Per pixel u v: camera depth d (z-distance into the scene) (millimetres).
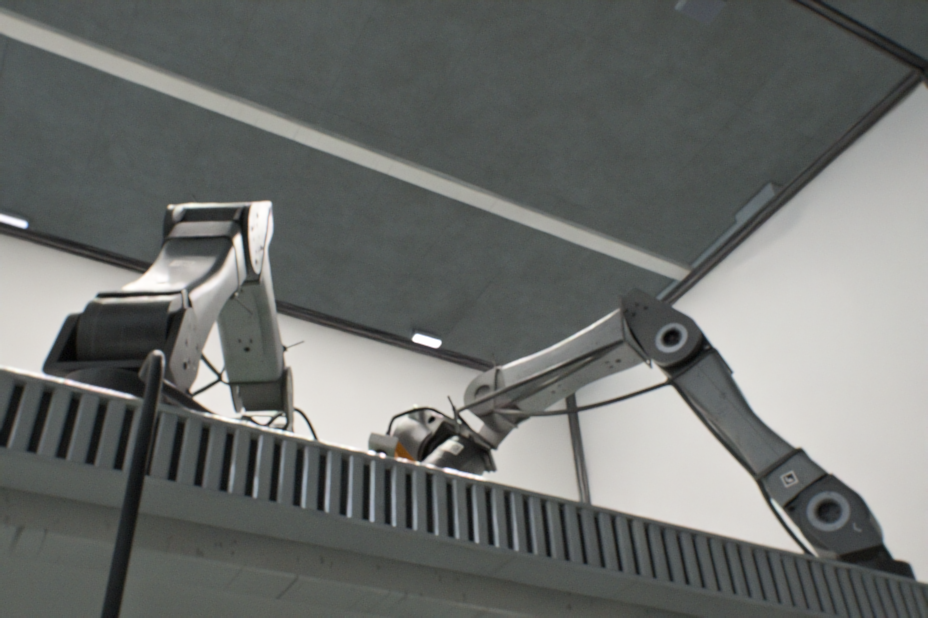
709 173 10064
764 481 911
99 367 549
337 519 469
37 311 1706
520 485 2033
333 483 482
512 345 12328
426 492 511
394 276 11157
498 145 9633
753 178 10149
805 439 1584
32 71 8696
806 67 9029
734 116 9465
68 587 562
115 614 353
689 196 10322
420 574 523
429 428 1193
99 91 8903
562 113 9343
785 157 9929
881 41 1505
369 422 1931
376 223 10446
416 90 9048
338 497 478
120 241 10499
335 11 8338
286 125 1613
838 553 825
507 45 8692
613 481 2030
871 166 1621
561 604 559
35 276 1746
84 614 595
